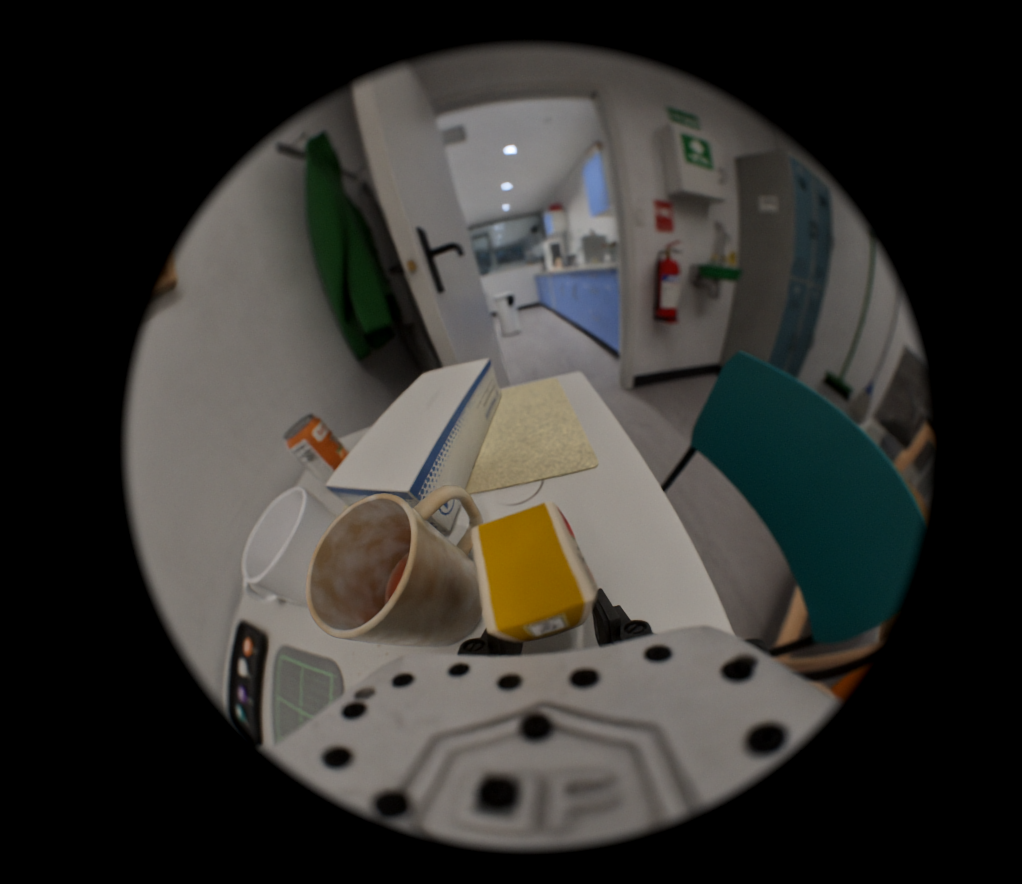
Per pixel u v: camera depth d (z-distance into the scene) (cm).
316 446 22.4
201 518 11.7
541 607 5.3
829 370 78.5
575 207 248.3
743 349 119.3
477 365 29.7
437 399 24.1
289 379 33.7
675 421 125.1
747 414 24.1
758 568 55.3
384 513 12.4
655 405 140.6
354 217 33.2
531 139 111.8
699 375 157.5
